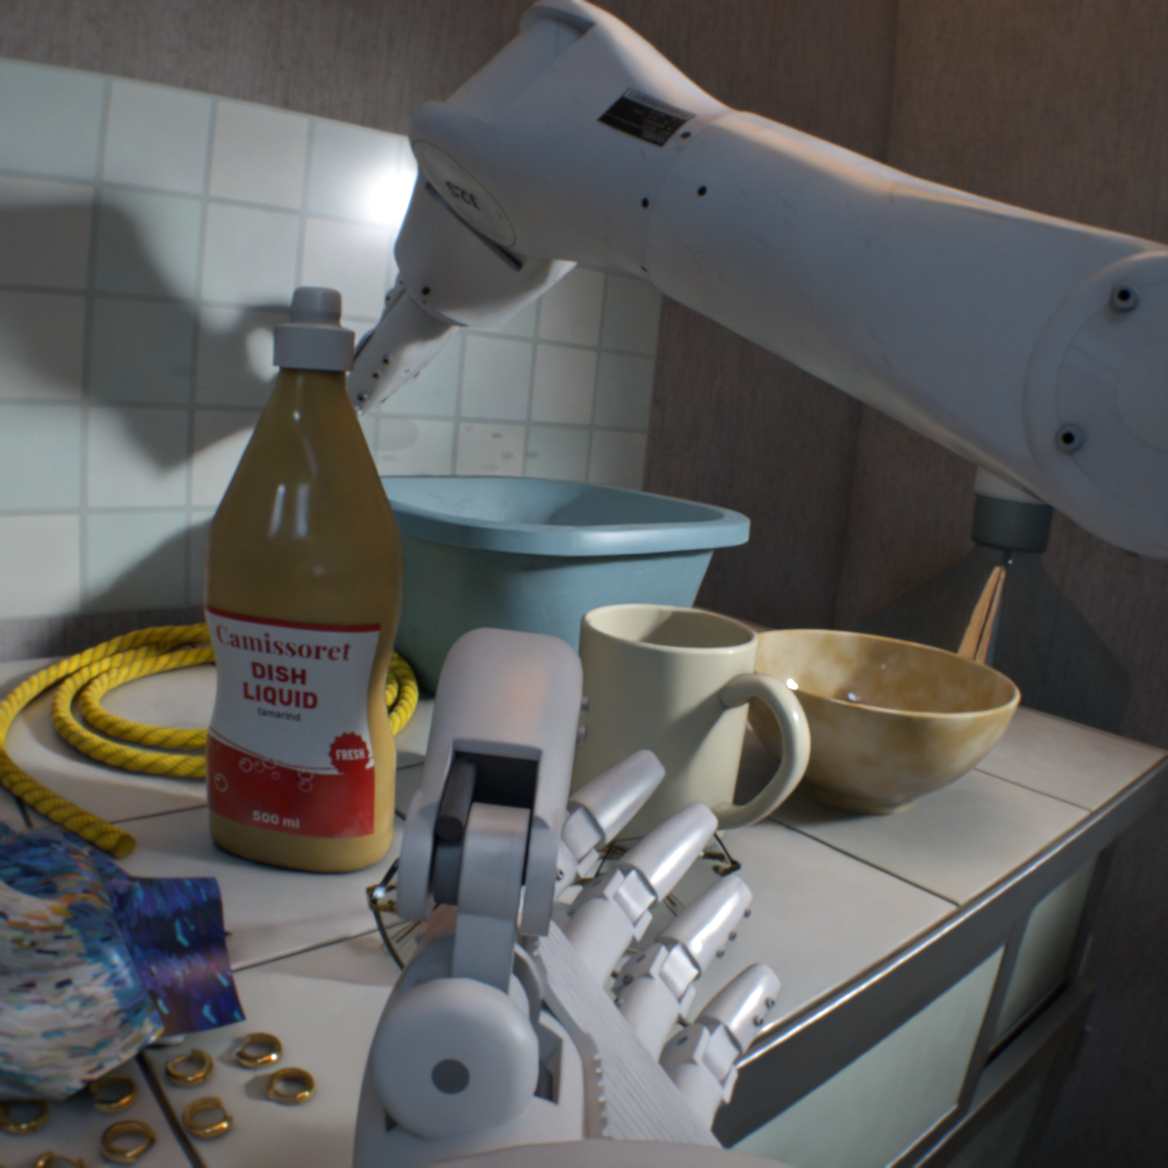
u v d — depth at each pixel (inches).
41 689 19.94
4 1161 7.66
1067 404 9.81
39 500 22.48
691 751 15.36
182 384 24.34
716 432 38.58
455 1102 3.55
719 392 38.21
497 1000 3.69
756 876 15.41
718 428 38.61
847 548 46.36
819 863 16.00
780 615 44.17
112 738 18.26
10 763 15.56
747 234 12.33
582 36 14.49
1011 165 38.00
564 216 14.53
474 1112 3.55
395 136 26.69
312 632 13.27
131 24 21.11
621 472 35.55
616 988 8.01
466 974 3.95
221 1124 8.64
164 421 24.24
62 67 20.31
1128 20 33.05
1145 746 23.25
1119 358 9.47
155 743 17.94
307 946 12.28
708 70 34.14
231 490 13.43
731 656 15.24
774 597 43.55
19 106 19.91
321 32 24.43
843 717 16.46
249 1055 9.75
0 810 14.62
